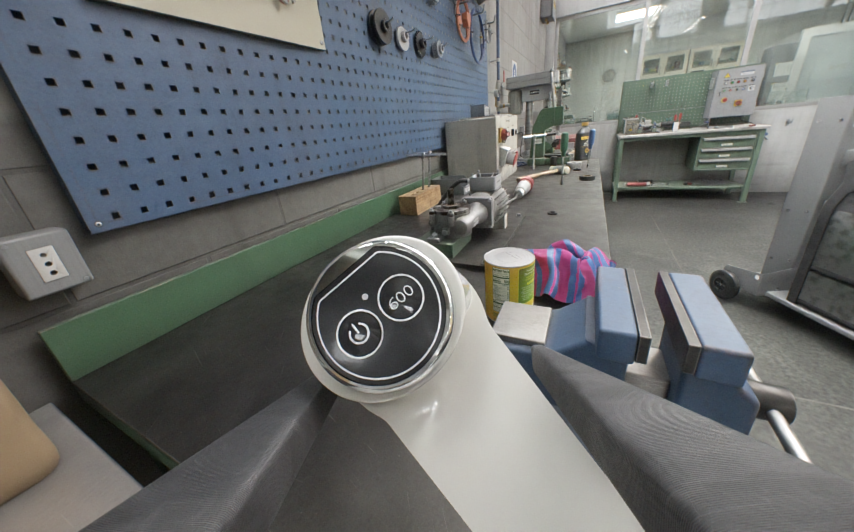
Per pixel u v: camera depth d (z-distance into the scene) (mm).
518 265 442
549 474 91
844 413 1198
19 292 407
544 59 4464
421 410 109
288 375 424
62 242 423
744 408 239
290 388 401
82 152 451
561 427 95
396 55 1174
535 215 999
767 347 1547
